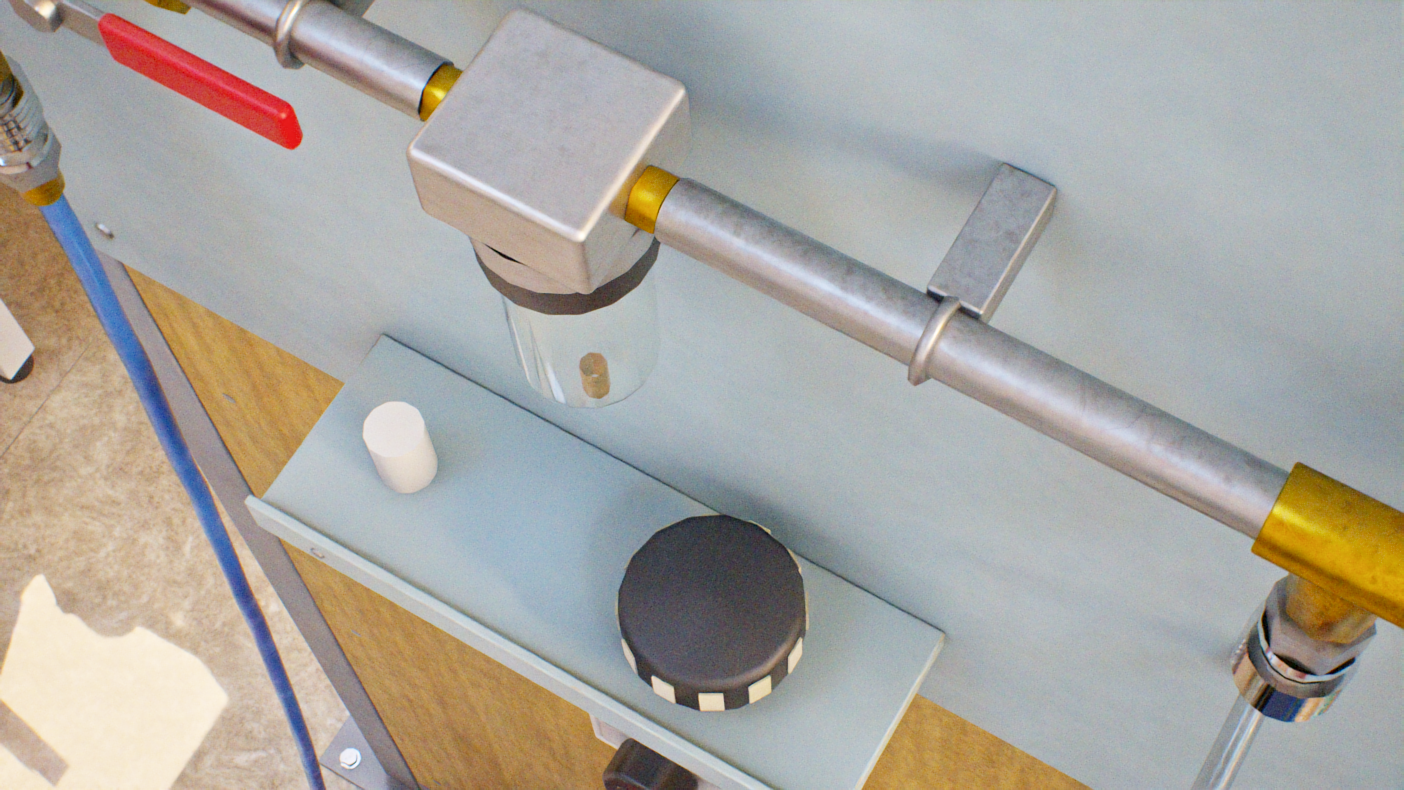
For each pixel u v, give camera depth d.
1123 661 0.699
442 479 0.795
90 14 0.516
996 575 0.696
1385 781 0.666
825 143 0.527
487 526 0.786
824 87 0.506
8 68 0.678
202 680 1.882
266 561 1.380
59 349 2.026
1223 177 0.451
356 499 0.792
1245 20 0.406
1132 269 0.500
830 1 0.475
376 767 1.839
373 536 0.786
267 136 0.512
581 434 0.798
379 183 0.701
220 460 1.220
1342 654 0.482
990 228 0.483
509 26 0.502
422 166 0.489
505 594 0.775
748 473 0.739
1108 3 0.424
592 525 0.785
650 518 0.786
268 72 0.675
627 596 0.735
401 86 0.506
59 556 1.937
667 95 0.493
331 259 0.786
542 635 0.768
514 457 0.798
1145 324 0.517
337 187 0.724
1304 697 0.502
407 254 0.741
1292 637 0.483
